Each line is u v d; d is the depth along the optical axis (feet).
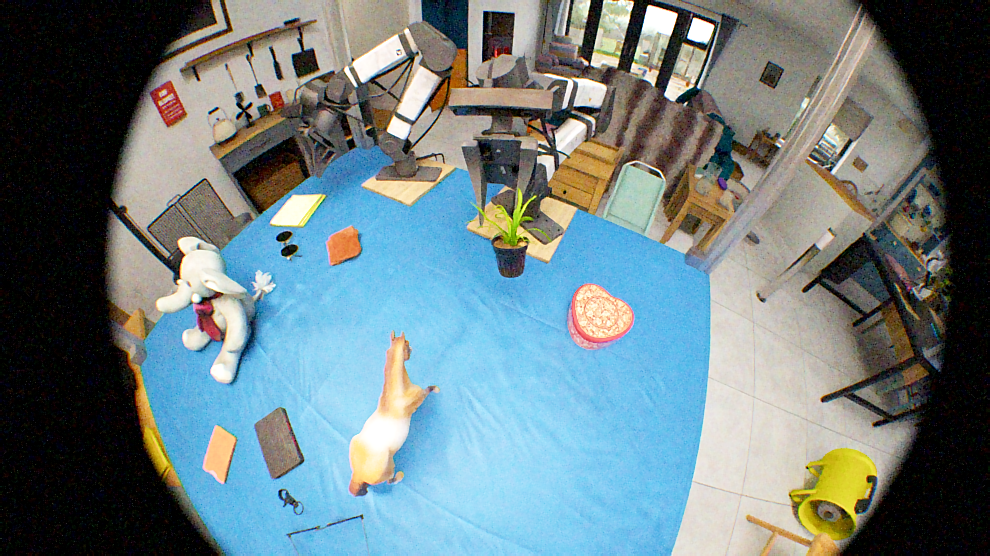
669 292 1.767
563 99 1.306
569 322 1.487
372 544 0.687
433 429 1.096
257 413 0.912
